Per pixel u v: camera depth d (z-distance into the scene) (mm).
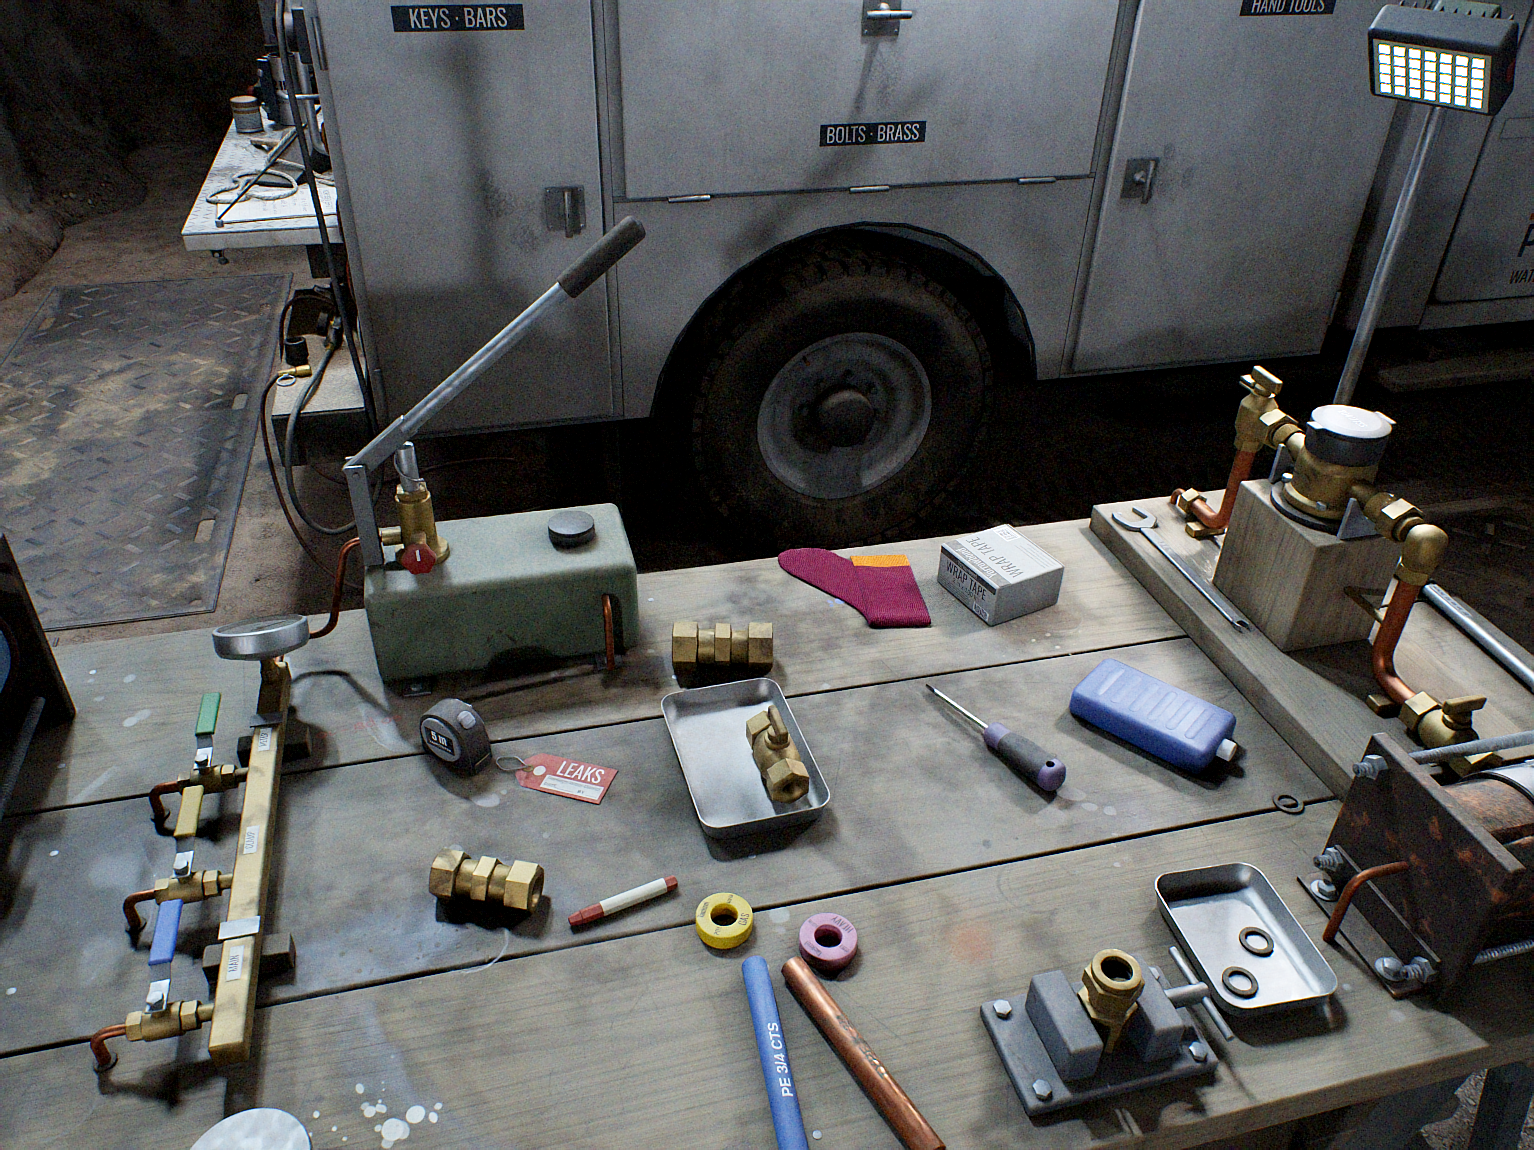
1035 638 1443
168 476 3422
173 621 2852
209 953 1004
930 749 1272
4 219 4789
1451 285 3189
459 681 1348
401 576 1295
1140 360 3024
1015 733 1258
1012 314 3215
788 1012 996
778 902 1094
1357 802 1086
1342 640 1383
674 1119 914
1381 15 1358
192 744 1251
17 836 1138
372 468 1255
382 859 1125
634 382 2719
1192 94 2654
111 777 1208
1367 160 2867
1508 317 3318
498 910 1078
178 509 3272
